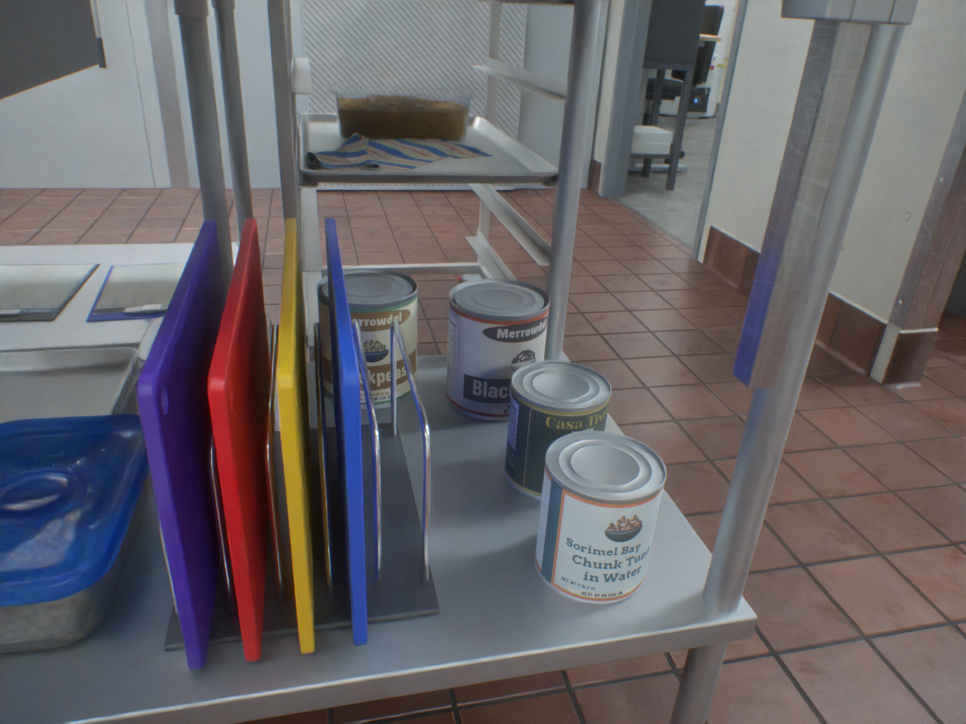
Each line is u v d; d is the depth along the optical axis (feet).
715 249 8.463
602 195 11.628
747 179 7.801
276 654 2.280
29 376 3.609
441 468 3.238
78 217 9.074
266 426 2.247
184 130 10.315
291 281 2.392
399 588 2.529
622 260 8.743
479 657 2.314
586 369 3.193
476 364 3.503
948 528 4.377
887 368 5.994
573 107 3.656
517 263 8.423
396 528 2.815
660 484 2.447
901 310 5.834
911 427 5.465
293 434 1.872
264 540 2.573
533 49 10.935
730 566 2.454
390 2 9.958
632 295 7.682
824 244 1.935
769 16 7.279
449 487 3.115
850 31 1.402
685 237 9.807
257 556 2.299
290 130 3.746
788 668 3.359
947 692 3.288
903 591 3.863
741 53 7.779
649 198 11.762
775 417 2.181
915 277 5.680
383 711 3.038
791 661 3.396
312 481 3.055
